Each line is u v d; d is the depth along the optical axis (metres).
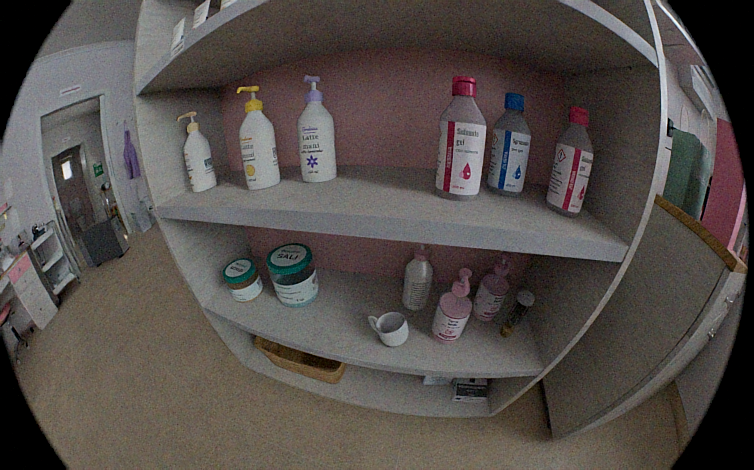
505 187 0.276
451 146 0.230
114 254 1.305
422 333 0.427
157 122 0.274
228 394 0.584
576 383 0.352
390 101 0.380
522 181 0.269
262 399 0.597
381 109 0.392
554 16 0.088
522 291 0.349
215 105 0.423
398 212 0.229
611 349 0.266
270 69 0.380
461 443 0.451
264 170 0.317
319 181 0.343
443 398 0.536
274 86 0.402
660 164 0.082
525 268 0.486
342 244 0.579
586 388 0.300
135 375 0.483
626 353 0.208
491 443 0.423
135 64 0.155
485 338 0.396
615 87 0.120
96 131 1.686
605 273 0.196
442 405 0.516
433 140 0.401
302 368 0.568
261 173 0.317
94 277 0.990
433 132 0.393
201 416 0.466
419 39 0.269
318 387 0.586
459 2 0.133
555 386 0.445
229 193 0.330
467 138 0.216
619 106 0.127
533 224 0.203
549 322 0.331
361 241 0.561
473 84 0.196
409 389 0.578
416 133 0.402
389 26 0.226
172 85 0.256
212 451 0.360
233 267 0.496
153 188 0.307
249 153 0.296
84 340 0.439
